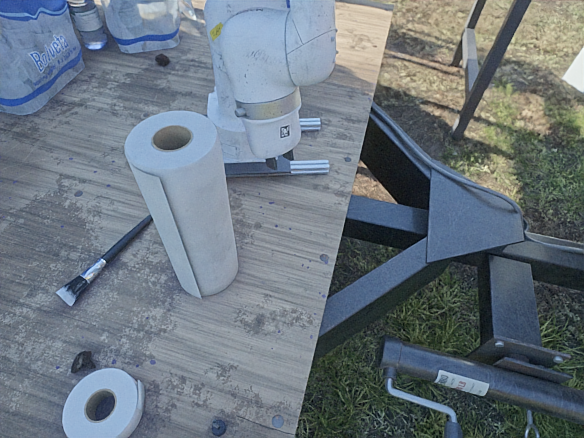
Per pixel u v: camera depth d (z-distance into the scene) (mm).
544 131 1752
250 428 455
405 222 847
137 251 607
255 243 624
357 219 850
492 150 1637
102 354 504
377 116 981
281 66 376
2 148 747
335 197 692
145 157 358
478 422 969
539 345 689
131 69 937
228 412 466
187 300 557
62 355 502
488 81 1446
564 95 1931
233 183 706
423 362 659
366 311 680
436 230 748
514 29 1285
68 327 526
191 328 531
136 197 678
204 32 1065
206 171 374
